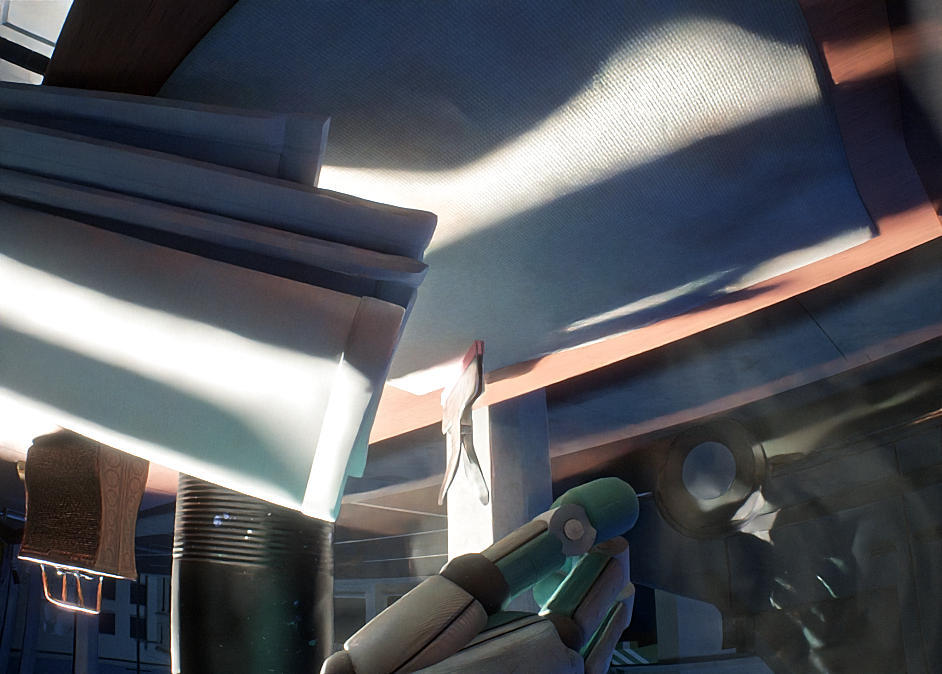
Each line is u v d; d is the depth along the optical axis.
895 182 0.217
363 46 0.165
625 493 0.195
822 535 3.399
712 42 0.163
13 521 1.663
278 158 0.172
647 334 0.347
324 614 0.320
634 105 0.189
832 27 0.152
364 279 0.189
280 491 0.207
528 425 0.521
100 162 0.154
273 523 0.313
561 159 0.213
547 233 0.254
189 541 0.305
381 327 0.168
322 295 0.169
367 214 0.174
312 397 0.181
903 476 3.114
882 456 3.273
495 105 0.189
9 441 0.589
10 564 3.217
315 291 0.170
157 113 0.157
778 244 0.262
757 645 3.422
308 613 0.307
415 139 0.202
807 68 0.168
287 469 0.201
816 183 0.221
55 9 0.421
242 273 0.166
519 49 0.168
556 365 0.384
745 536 3.789
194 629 0.280
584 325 0.332
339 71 0.173
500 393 0.427
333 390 0.177
